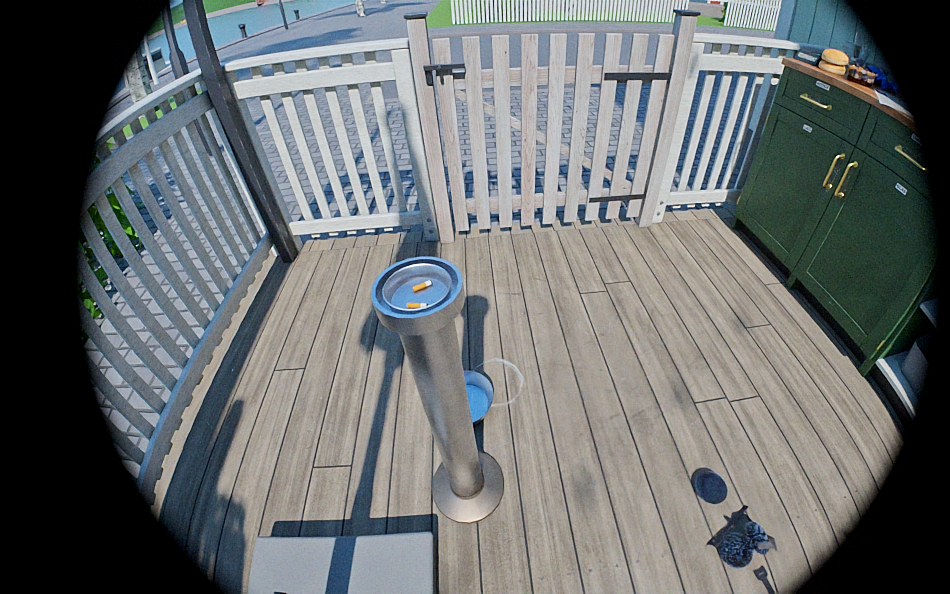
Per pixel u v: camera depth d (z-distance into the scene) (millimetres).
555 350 1411
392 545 862
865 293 1213
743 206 1872
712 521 938
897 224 1056
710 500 959
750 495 980
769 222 1700
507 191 1807
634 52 1458
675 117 1651
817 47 1507
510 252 1886
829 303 1383
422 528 956
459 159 1677
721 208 2179
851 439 1068
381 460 1102
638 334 1461
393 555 844
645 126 1670
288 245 1823
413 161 1691
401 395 1277
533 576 864
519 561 892
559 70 1479
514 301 1617
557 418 1202
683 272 1739
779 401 1205
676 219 2092
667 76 1528
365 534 940
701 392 1253
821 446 1066
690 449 1102
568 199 1874
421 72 1424
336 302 1635
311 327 1523
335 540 865
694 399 1234
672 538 914
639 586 833
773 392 1234
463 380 689
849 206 1254
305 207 1813
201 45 1193
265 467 1072
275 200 1725
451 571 875
